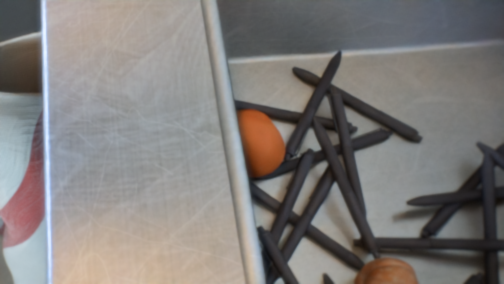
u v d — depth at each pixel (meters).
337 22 0.671
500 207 0.643
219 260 0.354
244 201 0.375
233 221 0.364
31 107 0.446
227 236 0.360
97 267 0.350
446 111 0.692
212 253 0.356
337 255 0.610
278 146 0.602
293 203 0.618
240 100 0.691
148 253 0.355
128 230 0.360
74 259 0.352
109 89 0.401
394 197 0.645
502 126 0.686
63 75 0.405
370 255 0.617
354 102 0.682
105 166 0.377
